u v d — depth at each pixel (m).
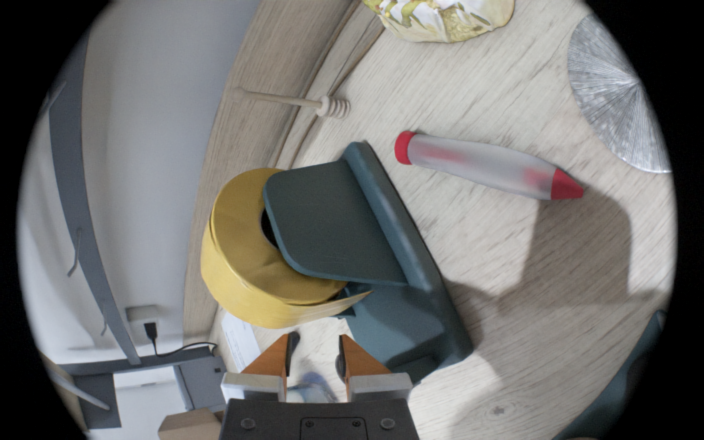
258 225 0.178
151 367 0.717
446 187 0.197
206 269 0.179
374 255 0.201
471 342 0.188
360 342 0.248
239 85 0.278
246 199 0.183
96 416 0.495
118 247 0.406
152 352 0.829
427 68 0.195
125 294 0.513
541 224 0.147
